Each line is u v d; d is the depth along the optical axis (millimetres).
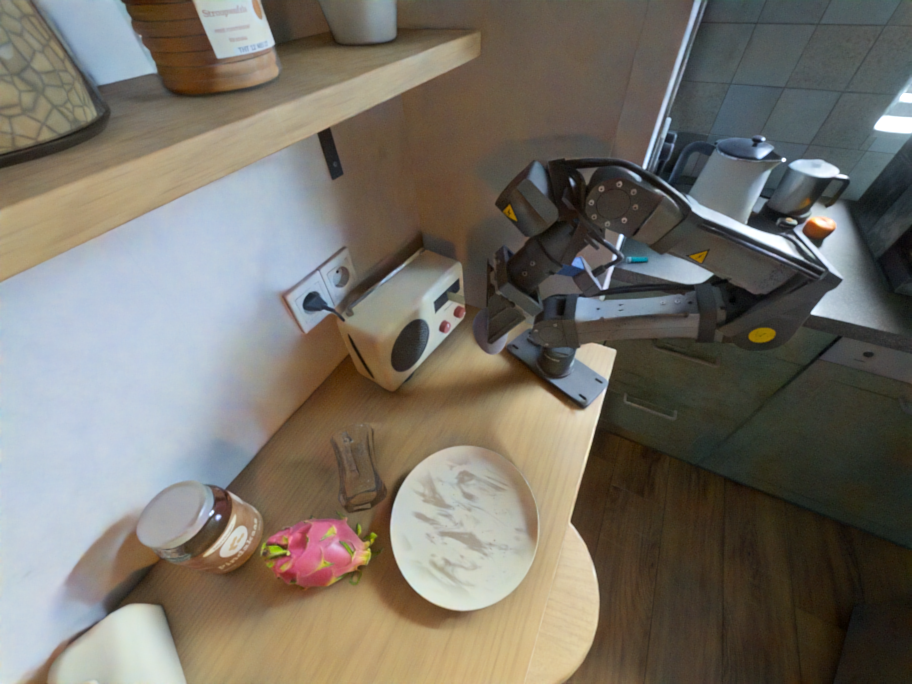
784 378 915
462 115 589
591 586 650
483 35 500
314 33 440
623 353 1105
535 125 549
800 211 934
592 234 419
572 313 533
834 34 860
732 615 1113
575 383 620
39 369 311
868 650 949
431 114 612
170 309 390
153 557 463
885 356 770
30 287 291
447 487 512
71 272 310
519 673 382
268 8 385
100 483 381
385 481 527
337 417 603
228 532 415
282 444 573
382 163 623
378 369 578
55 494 349
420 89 591
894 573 1170
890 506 1042
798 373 897
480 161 630
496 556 450
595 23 438
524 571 428
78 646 369
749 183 797
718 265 405
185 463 463
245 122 213
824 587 1152
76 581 390
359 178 585
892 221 822
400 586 439
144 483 423
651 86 455
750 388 982
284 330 542
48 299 302
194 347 427
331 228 564
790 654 1048
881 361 780
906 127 924
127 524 420
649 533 1275
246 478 537
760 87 977
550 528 476
